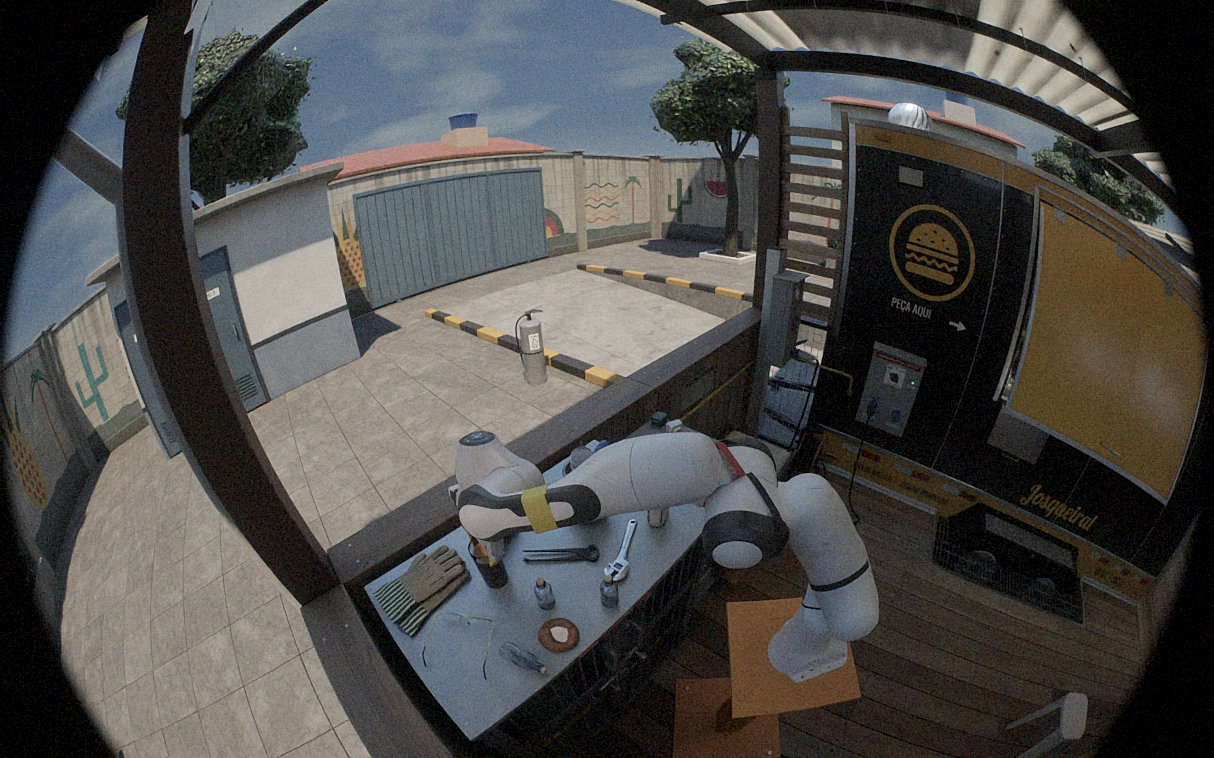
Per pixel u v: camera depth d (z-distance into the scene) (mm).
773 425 3814
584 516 540
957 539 1710
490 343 4789
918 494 2073
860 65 1264
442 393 3737
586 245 10349
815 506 482
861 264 1873
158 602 1148
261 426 3299
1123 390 631
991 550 1532
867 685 1180
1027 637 935
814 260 9282
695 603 1630
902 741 855
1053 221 831
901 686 1106
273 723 906
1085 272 746
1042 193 825
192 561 1605
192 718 621
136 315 351
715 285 6820
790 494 513
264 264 3257
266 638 1334
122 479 2141
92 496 1643
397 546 918
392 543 925
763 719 1170
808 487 501
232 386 557
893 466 2167
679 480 506
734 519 473
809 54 1424
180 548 1661
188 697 721
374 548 904
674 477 508
